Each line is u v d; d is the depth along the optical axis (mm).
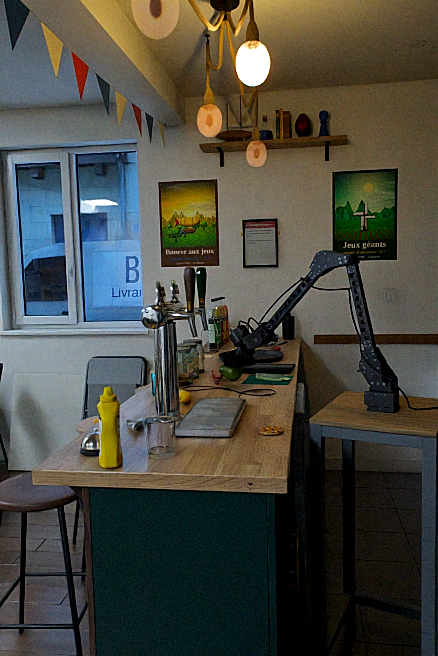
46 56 3005
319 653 1818
